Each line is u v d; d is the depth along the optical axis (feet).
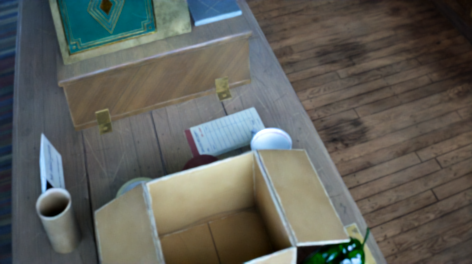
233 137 3.912
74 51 3.893
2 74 9.902
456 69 9.255
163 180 3.127
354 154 8.031
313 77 9.327
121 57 3.948
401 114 8.559
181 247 3.292
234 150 3.864
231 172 3.258
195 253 3.256
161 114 4.171
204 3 4.323
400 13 10.546
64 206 3.346
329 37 10.106
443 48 9.693
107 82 3.955
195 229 3.384
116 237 2.914
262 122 4.049
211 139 3.910
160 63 4.016
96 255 3.288
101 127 4.089
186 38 4.062
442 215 7.119
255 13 10.800
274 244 3.171
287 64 9.615
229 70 4.237
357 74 9.315
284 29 10.362
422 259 6.664
